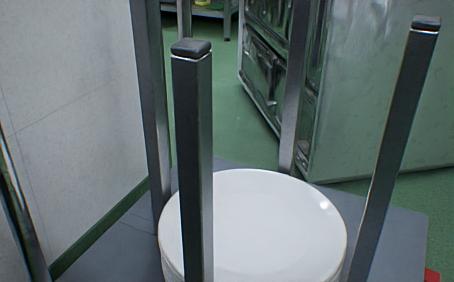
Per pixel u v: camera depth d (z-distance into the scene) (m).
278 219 0.619
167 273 0.569
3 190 0.447
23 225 0.479
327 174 1.078
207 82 0.325
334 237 0.574
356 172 1.097
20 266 0.694
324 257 0.545
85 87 0.732
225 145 1.311
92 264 0.642
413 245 0.678
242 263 0.546
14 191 0.454
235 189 0.678
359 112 0.994
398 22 0.889
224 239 0.583
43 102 0.654
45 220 0.721
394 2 0.862
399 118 0.415
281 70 1.220
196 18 2.616
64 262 0.790
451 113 1.061
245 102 1.578
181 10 0.695
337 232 0.581
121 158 0.883
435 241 0.954
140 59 0.528
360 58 0.915
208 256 0.426
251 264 0.544
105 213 0.878
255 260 0.550
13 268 0.681
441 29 0.922
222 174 0.697
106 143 0.824
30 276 0.522
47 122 0.671
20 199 0.464
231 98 1.609
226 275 0.524
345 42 0.886
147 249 0.670
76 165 0.759
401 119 0.414
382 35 0.897
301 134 1.157
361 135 1.033
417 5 0.878
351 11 0.852
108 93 0.793
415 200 1.080
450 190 1.116
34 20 0.602
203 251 0.409
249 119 1.461
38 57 0.625
